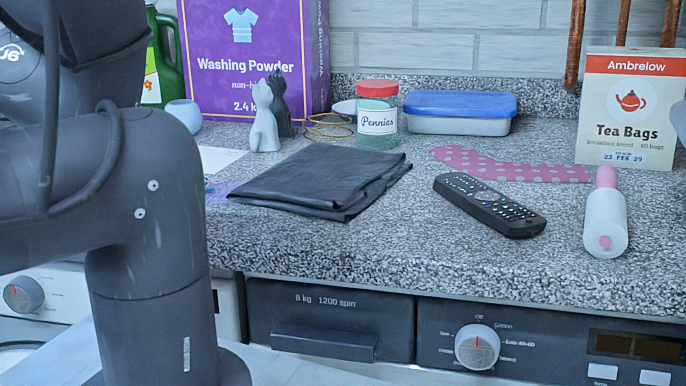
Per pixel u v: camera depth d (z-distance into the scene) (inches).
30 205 13.79
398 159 38.74
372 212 32.96
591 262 27.67
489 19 46.93
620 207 28.99
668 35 41.50
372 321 32.05
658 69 35.67
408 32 48.75
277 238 30.46
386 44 49.39
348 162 38.93
